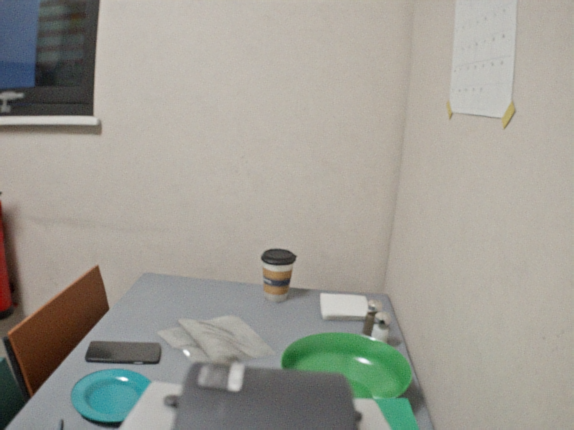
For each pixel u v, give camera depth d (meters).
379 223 1.269
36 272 1.392
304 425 0.080
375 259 1.298
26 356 0.792
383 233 1.276
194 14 1.149
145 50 1.183
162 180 1.278
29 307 1.433
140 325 0.960
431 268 0.845
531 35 0.453
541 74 0.435
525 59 0.474
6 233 1.363
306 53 1.161
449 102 0.786
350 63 1.160
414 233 1.006
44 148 1.276
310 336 0.833
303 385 0.090
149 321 0.982
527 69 0.470
